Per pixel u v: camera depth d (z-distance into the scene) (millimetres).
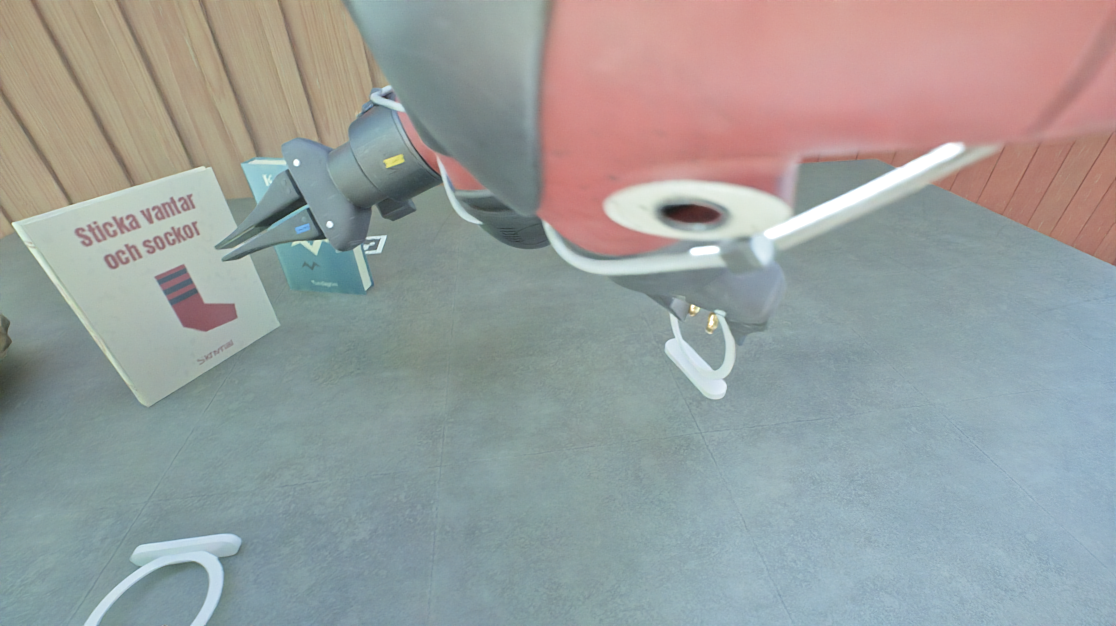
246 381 571
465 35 86
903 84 76
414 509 429
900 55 72
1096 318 651
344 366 591
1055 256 795
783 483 446
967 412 515
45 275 789
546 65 89
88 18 947
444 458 475
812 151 100
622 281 217
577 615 356
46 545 406
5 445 496
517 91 91
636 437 493
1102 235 1721
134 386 520
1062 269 760
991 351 598
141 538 410
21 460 480
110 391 560
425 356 605
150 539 410
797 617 353
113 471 468
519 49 84
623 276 206
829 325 647
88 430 511
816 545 397
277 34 997
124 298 493
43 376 583
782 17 73
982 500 429
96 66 992
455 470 463
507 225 312
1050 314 660
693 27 77
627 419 514
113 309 487
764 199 110
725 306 262
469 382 564
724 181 109
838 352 600
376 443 492
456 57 90
